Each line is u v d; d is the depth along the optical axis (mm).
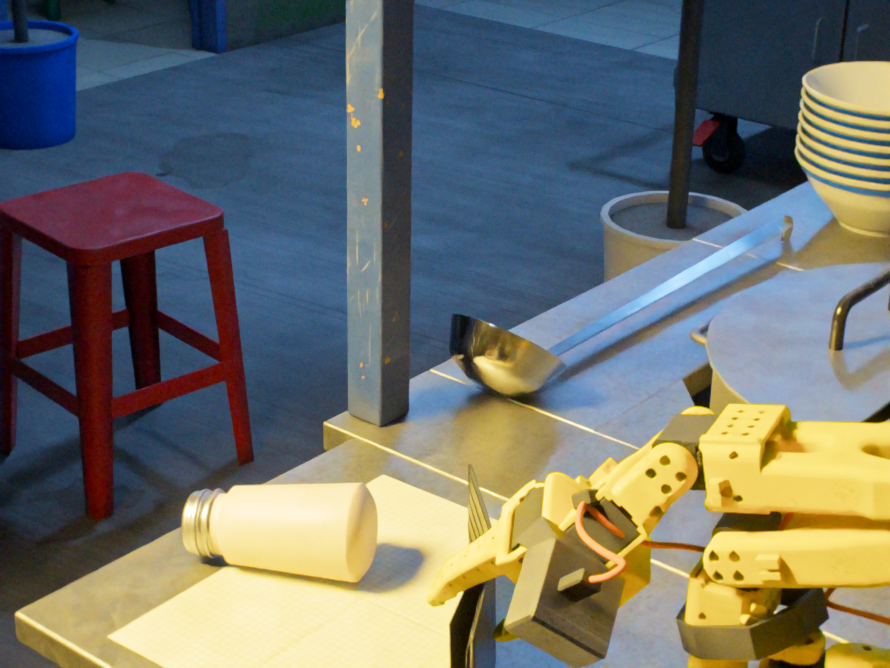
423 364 3278
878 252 1490
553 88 5028
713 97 4210
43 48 4307
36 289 3579
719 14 4127
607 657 929
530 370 1172
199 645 931
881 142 1452
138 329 3028
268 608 965
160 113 4732
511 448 1147
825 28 3957
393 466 1121
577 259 3789
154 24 5636
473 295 3592
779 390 1123
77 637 937
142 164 4331
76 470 2873
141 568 1002
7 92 4343
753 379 1138
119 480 2844
